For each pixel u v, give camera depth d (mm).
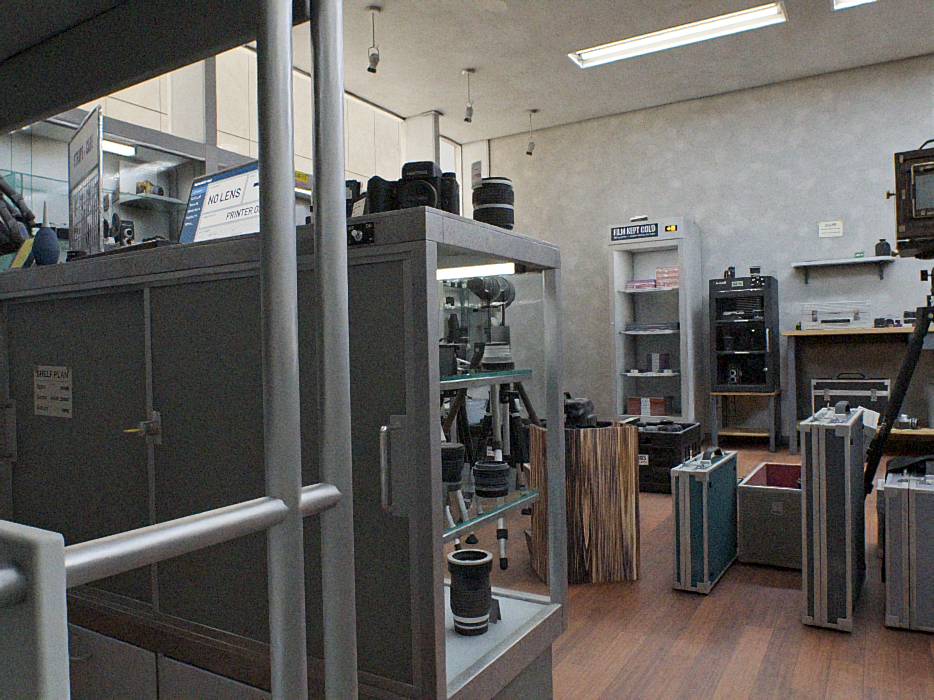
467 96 5043
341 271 135
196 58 157
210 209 1594
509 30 4000
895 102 4510
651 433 3386
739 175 5026
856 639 1655
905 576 1689
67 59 183
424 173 1071
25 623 84
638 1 3684
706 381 5168
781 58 4455
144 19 165
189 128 3578
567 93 5024
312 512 128
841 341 4656
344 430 135
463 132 5885
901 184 1995
